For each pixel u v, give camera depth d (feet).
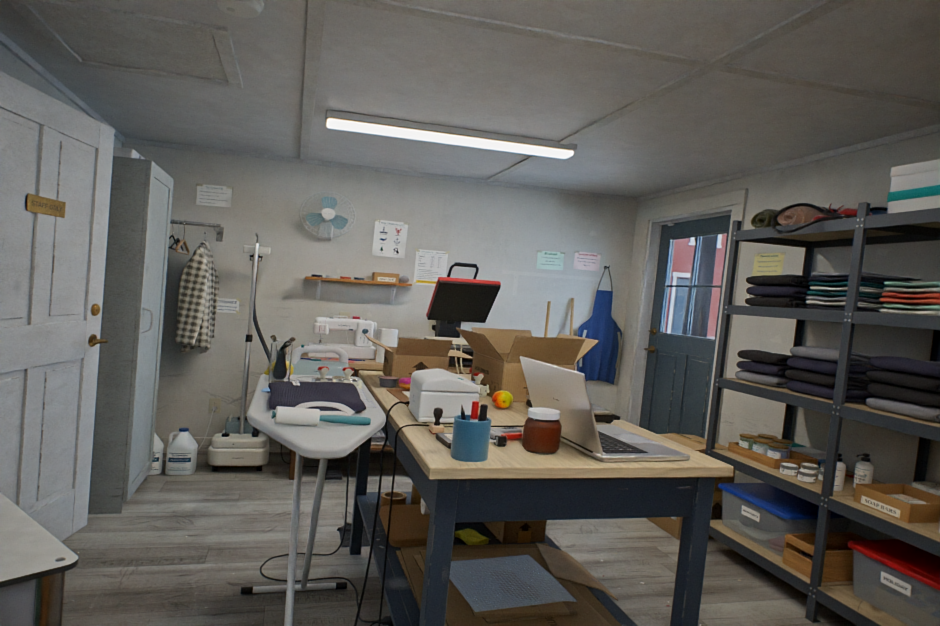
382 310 14.055
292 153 12.912
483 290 12.779
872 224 7.344
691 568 4.845
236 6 5.868
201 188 12.947
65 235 7.872
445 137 9.994
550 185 14.514
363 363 11.924
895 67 6.475
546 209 14.841
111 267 9.336
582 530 10.252
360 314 13.940
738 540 9.112
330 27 6.450
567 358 7.092
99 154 8.431
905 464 8.294
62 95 9.304
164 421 13.097
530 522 7.386
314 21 6.248
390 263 14.023
